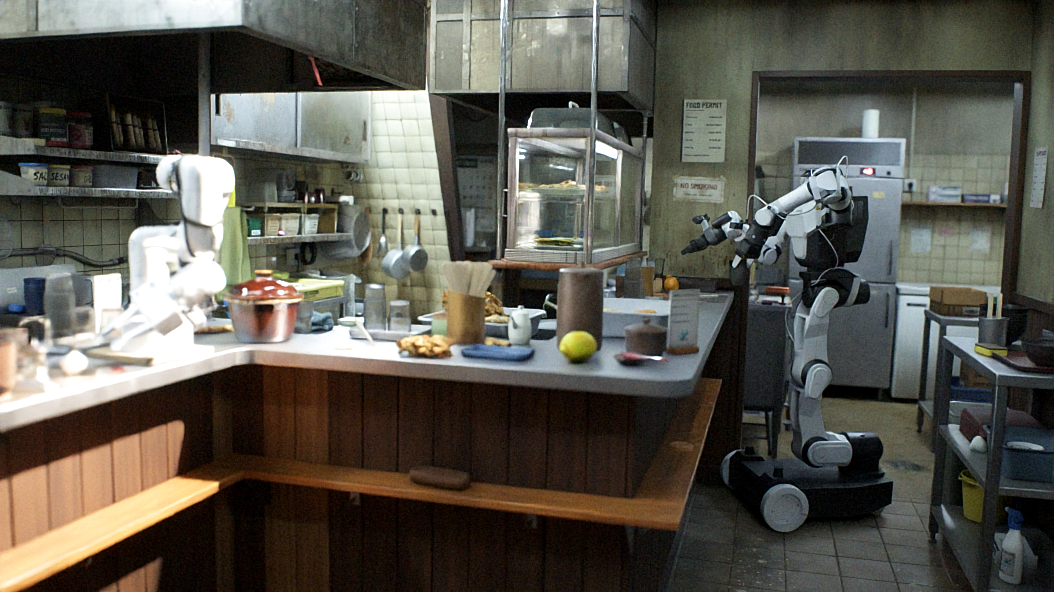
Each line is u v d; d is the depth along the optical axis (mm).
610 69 3458
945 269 6668
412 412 2204
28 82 3026
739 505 3966
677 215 4220
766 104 6913
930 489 4246
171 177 1831
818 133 6828
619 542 2089
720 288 4198
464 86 3620
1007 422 3148
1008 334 3221
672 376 1928
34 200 3080
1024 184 3782
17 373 1743
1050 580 2776
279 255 4715
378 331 2340
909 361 6200
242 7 2080
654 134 4214
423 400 2193
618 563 2095
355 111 4743
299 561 2332
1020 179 3787
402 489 2095
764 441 5109
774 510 3632
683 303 2248
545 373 1961
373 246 5540
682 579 3145
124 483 1953
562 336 2242
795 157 6256
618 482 2077
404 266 5319
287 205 4323
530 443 2126
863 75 3923
